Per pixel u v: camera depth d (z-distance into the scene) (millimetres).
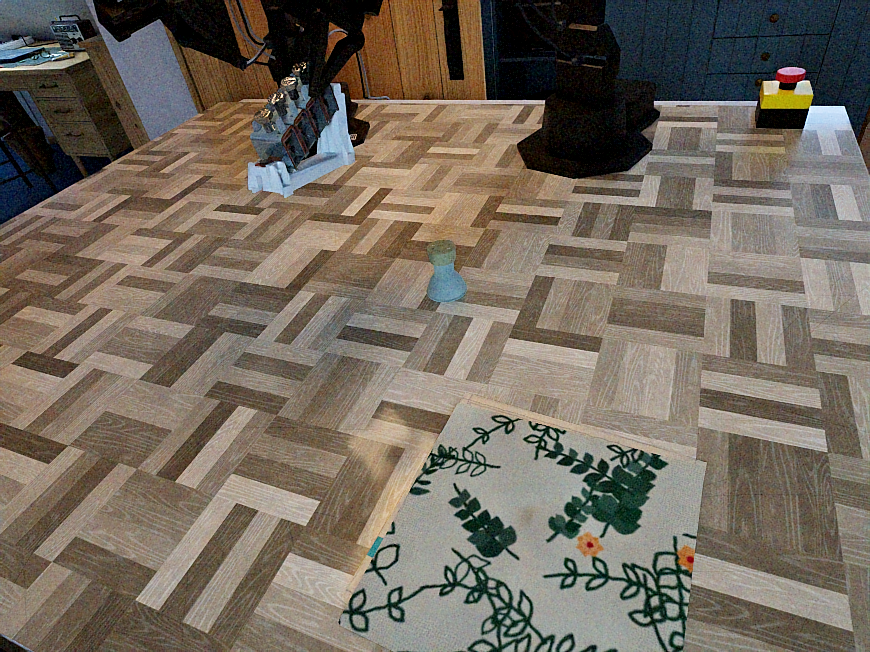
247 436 536
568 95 881
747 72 2466
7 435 579
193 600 417
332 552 432
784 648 345
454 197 860
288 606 404
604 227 740
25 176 3627
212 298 729
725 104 1010
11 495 517
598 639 360
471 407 525
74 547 465
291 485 485
